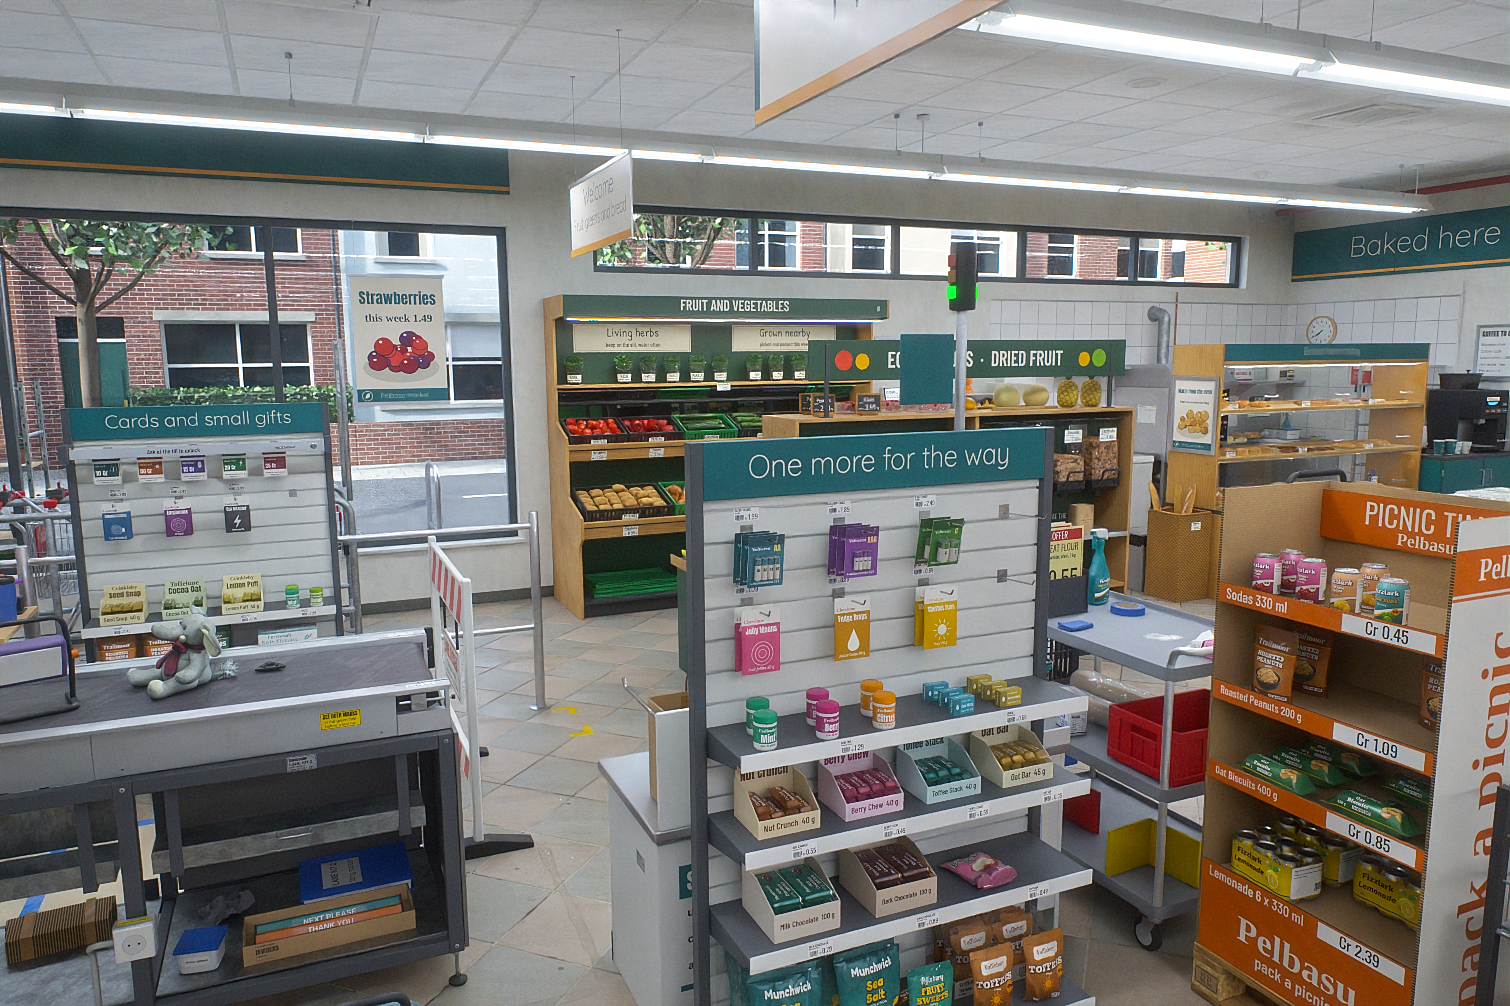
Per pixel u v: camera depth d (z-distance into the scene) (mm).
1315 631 2679
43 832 2575
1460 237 8702
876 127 6620
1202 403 7305
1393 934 2473
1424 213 8977
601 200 4999
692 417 7509
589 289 7424
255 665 3018
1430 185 8915
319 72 5235
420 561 7200
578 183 5348
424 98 5777
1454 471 8057
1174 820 3548
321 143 6593
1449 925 2281
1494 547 2165
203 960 2711
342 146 6644
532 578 5076
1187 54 3881
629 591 7119
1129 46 3770
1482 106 6172
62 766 2464
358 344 6897
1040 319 9059
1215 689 2708
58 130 6031
